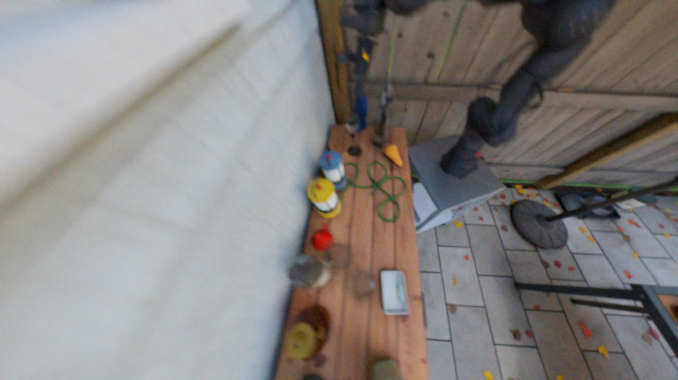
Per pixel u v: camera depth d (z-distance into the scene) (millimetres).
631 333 1083
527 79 477
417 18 695
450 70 867
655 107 895
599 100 891
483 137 626
